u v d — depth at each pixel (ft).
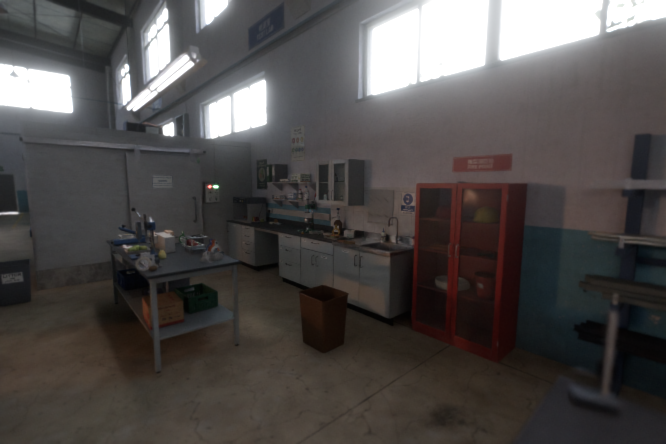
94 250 16.976
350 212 15.503
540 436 3.084
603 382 3.486
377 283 11.974
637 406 3.510
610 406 3.397
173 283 12.534
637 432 3.140
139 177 17.826
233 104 24.774
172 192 19.026
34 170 15.159
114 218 17.438
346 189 14.126
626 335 7.762
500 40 10.425
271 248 19.730
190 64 8.718
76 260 16.511
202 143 20.170
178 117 31.753
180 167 19.195
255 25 20.637
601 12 8.496
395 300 11.870
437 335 10.843
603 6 8.458
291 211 18.976
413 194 12.775
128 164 17.426
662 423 3.261
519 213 9.512
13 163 55.311
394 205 13.518
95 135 16.566
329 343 10.013
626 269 7.938
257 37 20.566
